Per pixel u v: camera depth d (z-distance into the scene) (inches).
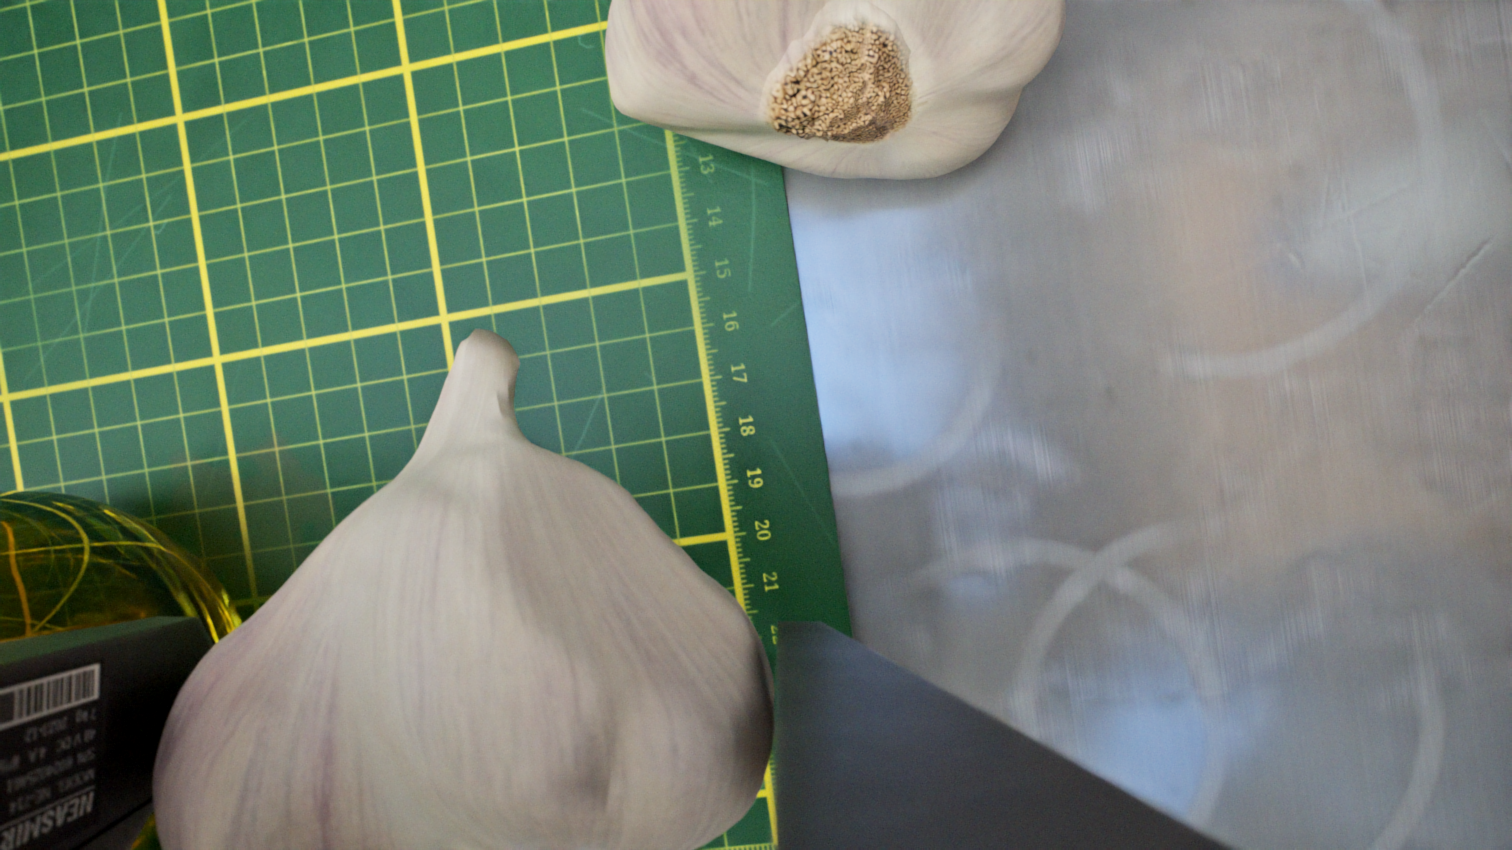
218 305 8.03
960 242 7.34
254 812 3.77
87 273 8.17
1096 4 7.15
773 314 7.44
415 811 3.87
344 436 7.93
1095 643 7.31
